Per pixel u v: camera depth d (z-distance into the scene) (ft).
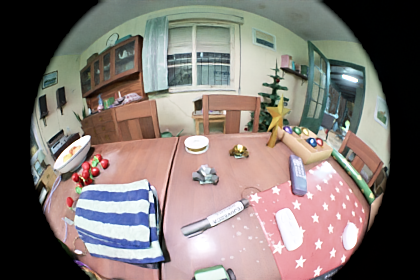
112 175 0.709
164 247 0.329
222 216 0.474
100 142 3.904
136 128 1.892
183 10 2.033
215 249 0.347
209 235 0.420
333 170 0.657
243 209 0.554
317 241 0.191
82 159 0.694
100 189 0.375
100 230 0.186
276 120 0.969
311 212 0.399
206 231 0.441
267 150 1.100
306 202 0.484
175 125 5.823
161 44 2.876
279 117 0.950
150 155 1.023
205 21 2.804
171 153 1.063
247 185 0.718
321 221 0.296
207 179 0.773
